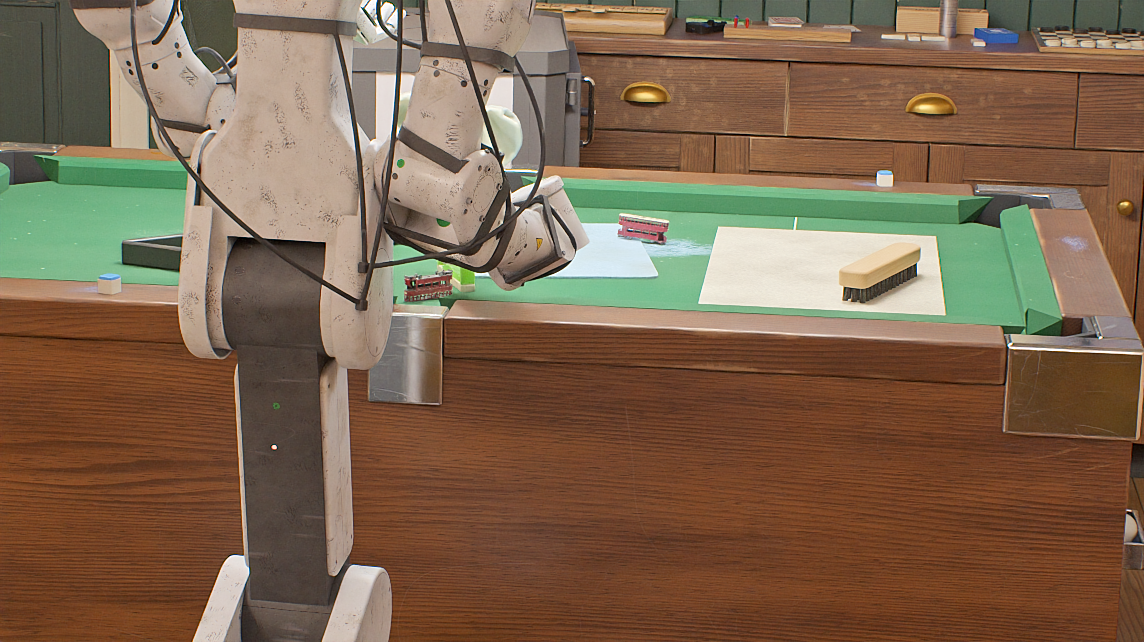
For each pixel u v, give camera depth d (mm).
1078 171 5483
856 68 5482
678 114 5543
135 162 4454
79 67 6009
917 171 5518
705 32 5579
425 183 3026
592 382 3463
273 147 3067
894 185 4417
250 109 3067
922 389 3419
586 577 3526
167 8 3164
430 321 3457
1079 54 5421
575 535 3514
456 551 3536
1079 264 3856
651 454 3477
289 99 3057
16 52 6025
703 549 3500
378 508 3534
